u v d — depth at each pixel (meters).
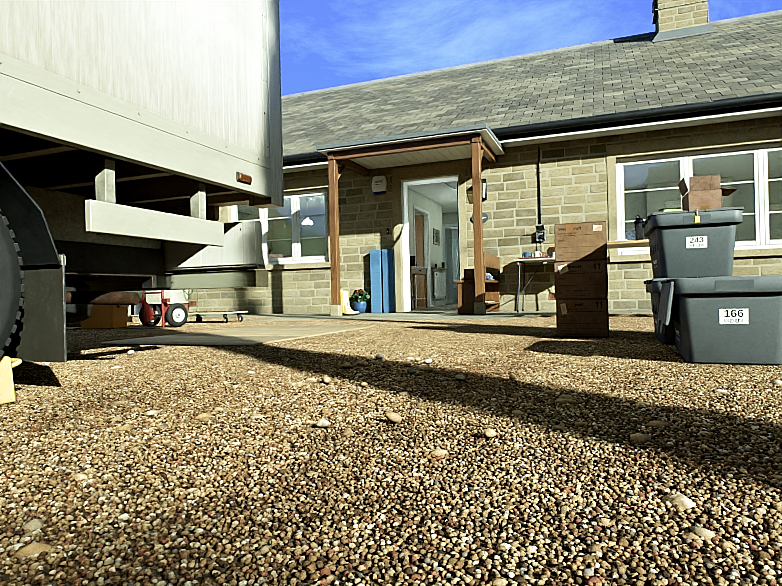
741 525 0.675
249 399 1.575
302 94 15.056
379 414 1.347
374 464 0.950
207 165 2.189
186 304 10.287
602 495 0.779
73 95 1.642
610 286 7.767
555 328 4.231
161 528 0.698
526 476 0.872
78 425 1.292
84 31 1.690
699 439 1.050
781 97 6.632
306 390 1.708
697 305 2.071
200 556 0.627
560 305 3.413
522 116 8.172
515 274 8.234
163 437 1.166
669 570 0.564
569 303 3.394
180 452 1.054
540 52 12.836
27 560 0.631
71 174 2.209
